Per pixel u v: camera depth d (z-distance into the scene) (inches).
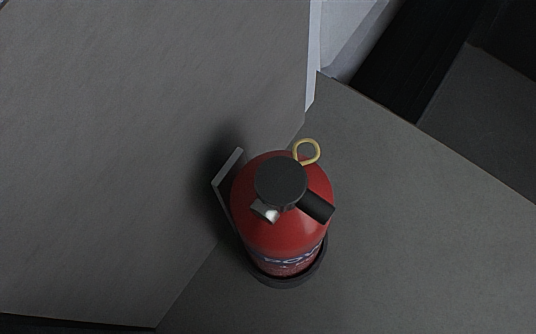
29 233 9.56
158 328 23.01
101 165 10.54
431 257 22.14
